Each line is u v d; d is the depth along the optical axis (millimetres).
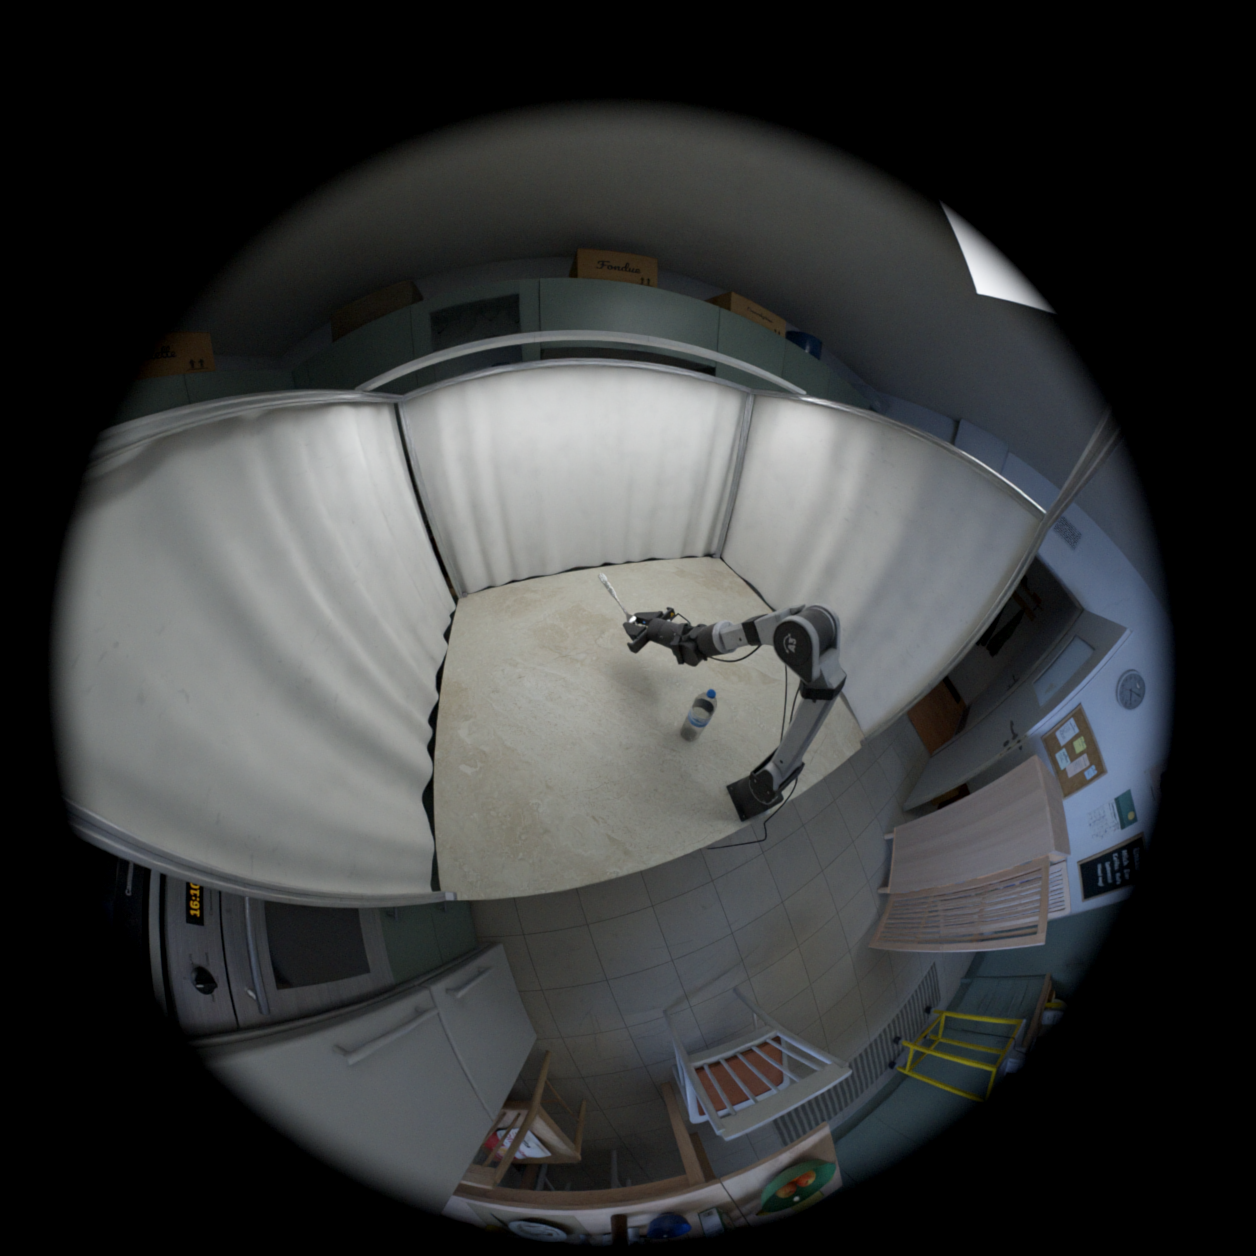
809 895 881
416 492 1003
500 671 722
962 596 226
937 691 1689
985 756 450
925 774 1088
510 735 602
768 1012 458
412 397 357
